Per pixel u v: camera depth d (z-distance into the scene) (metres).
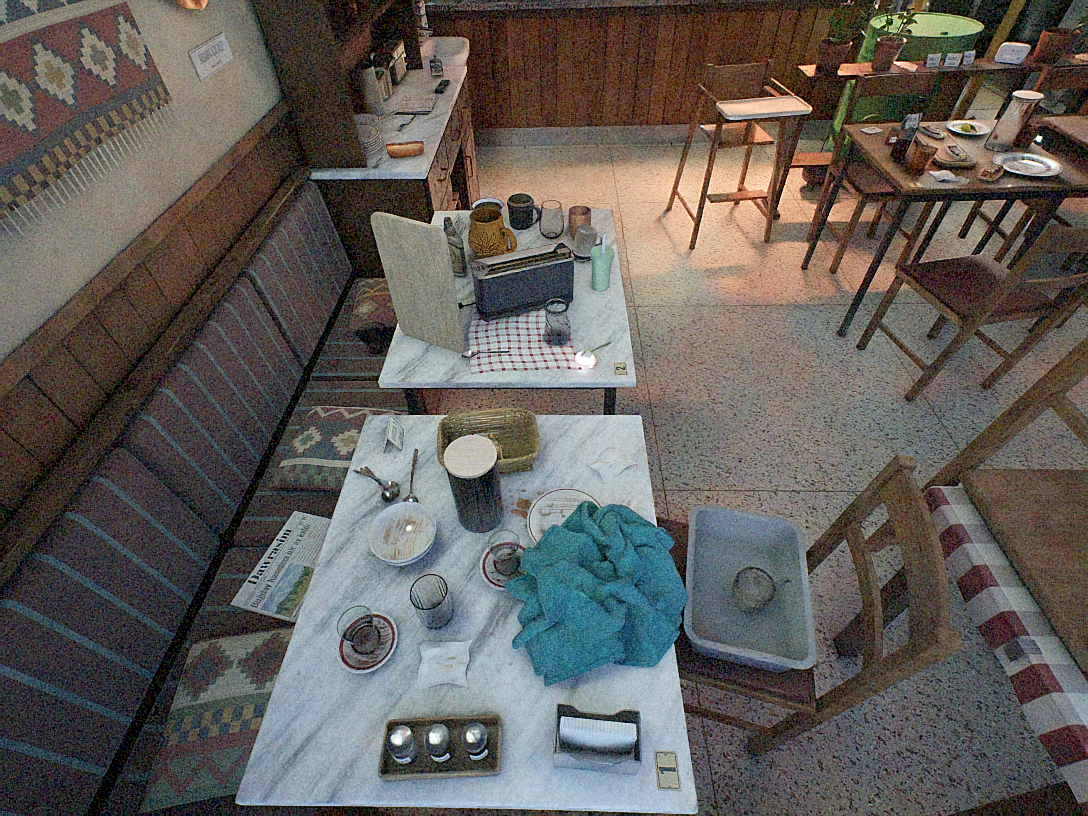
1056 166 2.209
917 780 1.460
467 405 2.453
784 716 1.566
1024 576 1.021
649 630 0.973
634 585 1.041
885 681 1.005
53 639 0.997
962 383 2.471
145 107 1.305
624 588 0.954
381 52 2.727
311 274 1.979
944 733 1.532
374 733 0.891
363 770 0.857
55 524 1.032
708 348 2.683
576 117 4.353
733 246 3.336
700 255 3.275
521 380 1.461
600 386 1.464
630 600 0.960
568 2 3.789
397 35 2.920
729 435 2.293
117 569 1.129
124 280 1.260
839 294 2.963
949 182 2.186
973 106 4.793
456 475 0.996
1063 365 0.946
